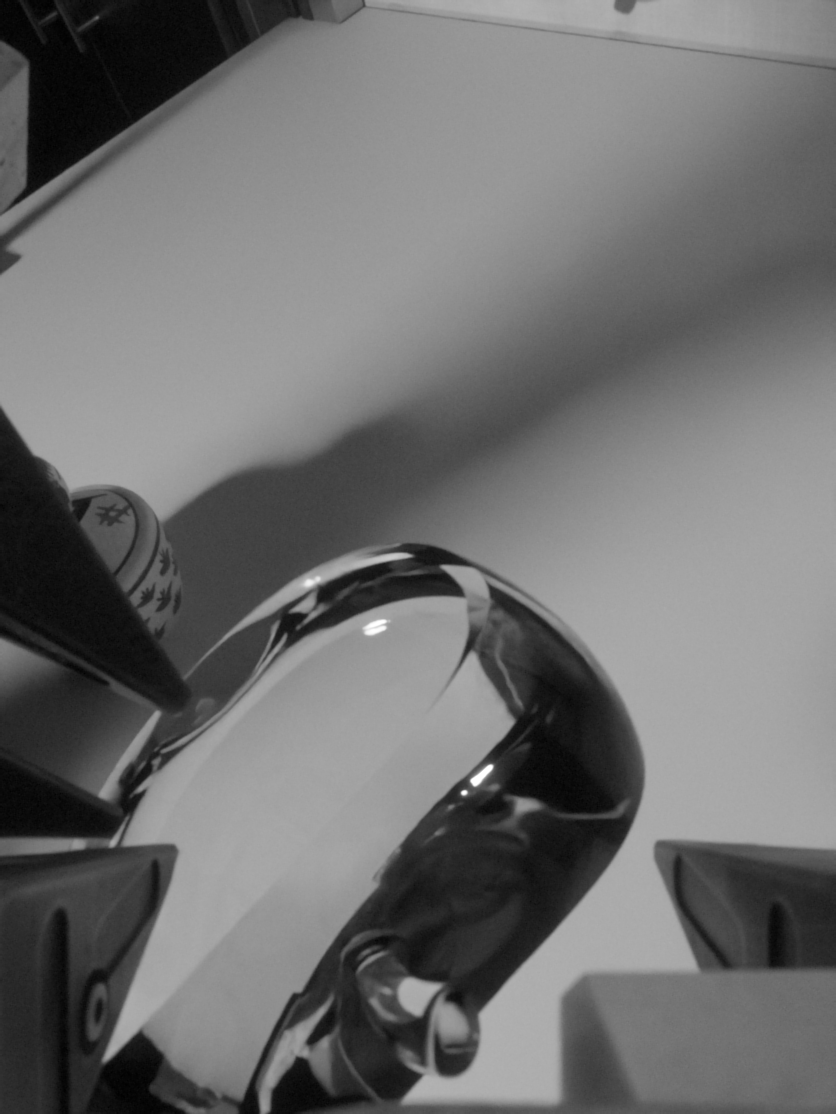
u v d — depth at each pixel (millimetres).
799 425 342
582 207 460
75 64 1264
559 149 498
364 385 418
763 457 337
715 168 453
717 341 380
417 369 415
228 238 526
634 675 297
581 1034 51
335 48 649
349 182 531
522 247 452
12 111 142
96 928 97
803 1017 51
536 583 328
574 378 387
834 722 272
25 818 120
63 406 465
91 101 1310
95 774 324
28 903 79
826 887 77
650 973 56
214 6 983
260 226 525
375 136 557
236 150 591
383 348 431
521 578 331
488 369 404
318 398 420
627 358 387
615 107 510
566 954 251
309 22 689
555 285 428
